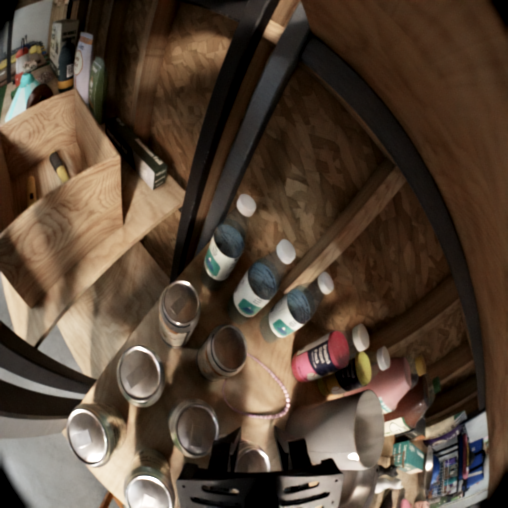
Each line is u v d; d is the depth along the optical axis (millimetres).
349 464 170
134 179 428
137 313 654
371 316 554
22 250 108
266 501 82
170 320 217
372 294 517
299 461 117
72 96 250
